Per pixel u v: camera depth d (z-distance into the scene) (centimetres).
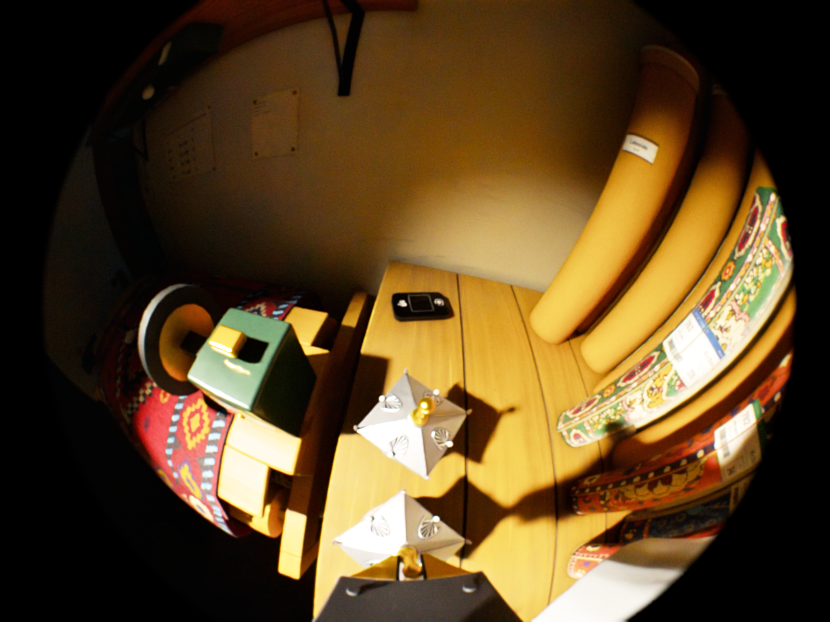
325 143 30.9
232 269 55.0
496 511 16.9
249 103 21.3
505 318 40.9
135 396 12.9
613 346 29.6
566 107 20.9
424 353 32.3
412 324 35.9
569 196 33.7
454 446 23.0
